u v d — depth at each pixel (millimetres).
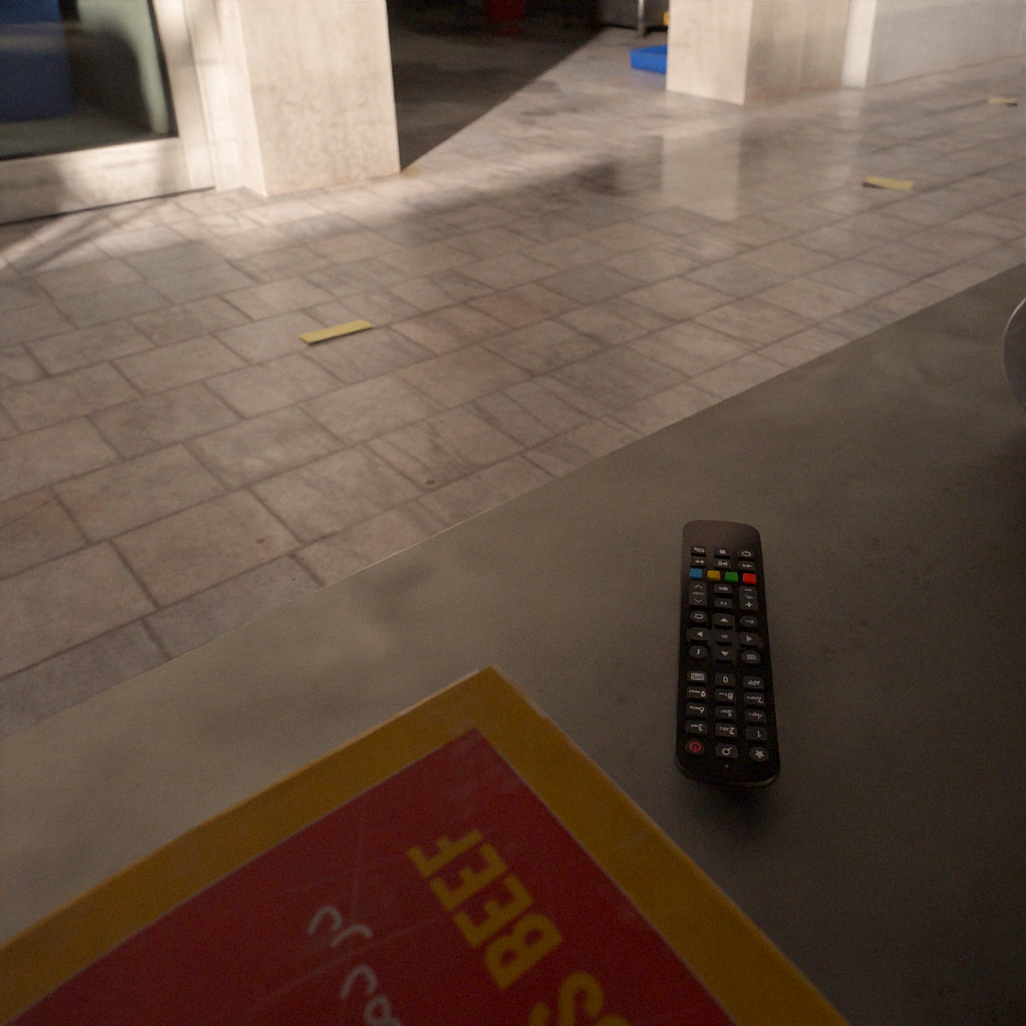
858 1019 387
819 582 621
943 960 408
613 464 748
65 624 911
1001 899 431
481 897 269
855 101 3189
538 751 313
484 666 554
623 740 506
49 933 265
